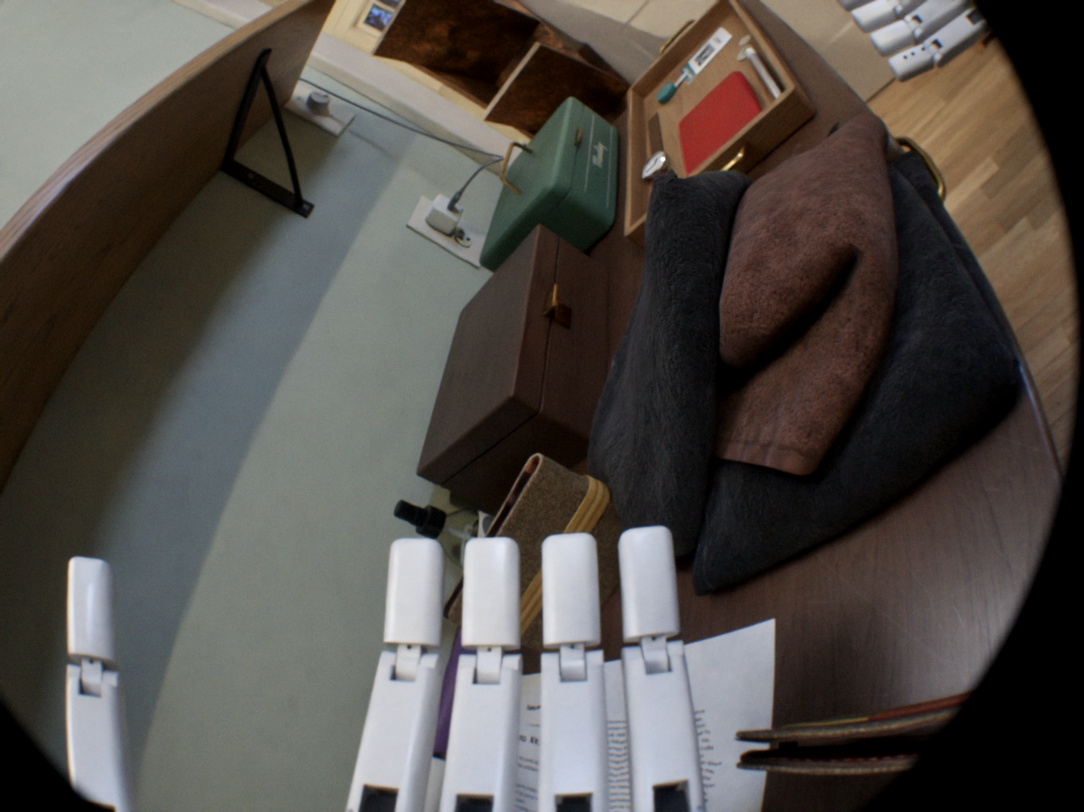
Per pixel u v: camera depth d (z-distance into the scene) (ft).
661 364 0.829
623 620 0.404
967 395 0.448
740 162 1.194
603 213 1.896
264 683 1.194
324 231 2.094
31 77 1.561
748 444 0.737
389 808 0.270
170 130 1.251
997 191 2.578
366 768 0.296
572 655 0.383
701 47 1.890
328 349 1.853
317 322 1.881
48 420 1.184
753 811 0.457
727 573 0.736
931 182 0.643
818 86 1.123
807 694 0.530
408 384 1.961
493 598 0.415
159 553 1.223
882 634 0.481
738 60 1.549
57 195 0.835
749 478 0.739
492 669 0.381
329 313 1.926
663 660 0.364
